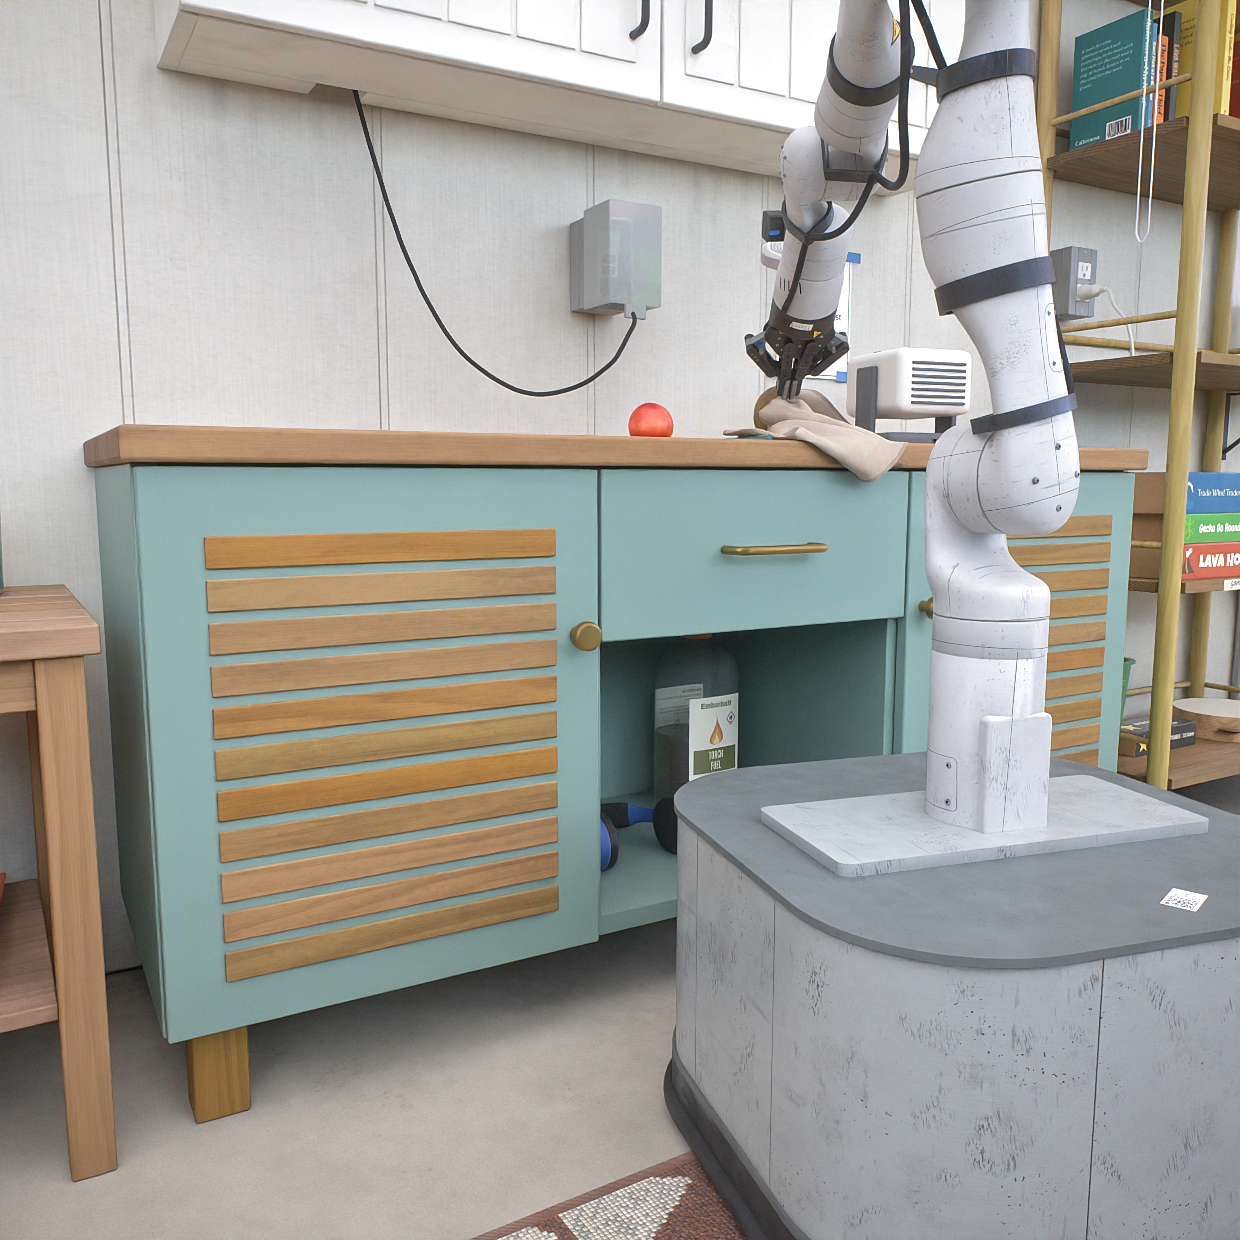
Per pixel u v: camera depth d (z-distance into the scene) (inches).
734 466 45.77
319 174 52.10
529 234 57.83
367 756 39.30
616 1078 42.42
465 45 47.42
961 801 34.62
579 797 44.17
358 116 52.71
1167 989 27.54
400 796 40.28
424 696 40.14
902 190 68.22
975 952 26.39
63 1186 35.91
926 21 32.79
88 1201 35.16
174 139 48.79
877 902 29.52
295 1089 41.64
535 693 42.45
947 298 32.09
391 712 39.57
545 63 49.36
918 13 32.80
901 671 52.82
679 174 61.99
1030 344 31.67
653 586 44.81
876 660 53.57
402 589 39.25
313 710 38.12
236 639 36.53
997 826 34.17
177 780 36.25
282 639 37.30
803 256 44.22
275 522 36.89
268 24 43.63
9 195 45.89
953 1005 26.53
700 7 52.85
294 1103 40.70
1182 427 67.39
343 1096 41.17
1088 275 77.15
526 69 48.94
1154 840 34.63
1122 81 71.06
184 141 49.01
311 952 39.08
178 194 49.13
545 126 55.93
